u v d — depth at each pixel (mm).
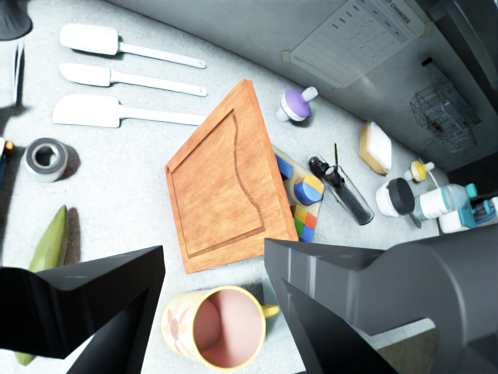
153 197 388
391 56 593
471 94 693
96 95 378
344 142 715
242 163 265
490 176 1251
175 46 503
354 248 65
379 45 564
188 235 361
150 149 409
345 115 769
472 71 619
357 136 768
